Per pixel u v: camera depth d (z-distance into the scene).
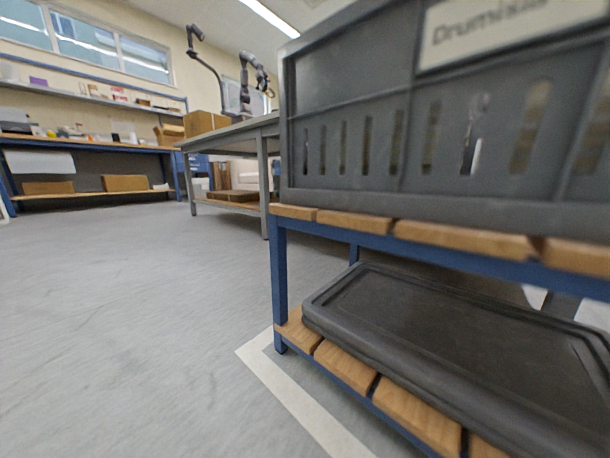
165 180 3.767
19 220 2.105
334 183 0.340
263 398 0.418
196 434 0.360
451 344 0.382
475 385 0.314
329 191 0.338
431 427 0.292
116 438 0.355
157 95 3.531
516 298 0.745
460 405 0.286
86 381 0.454
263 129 1.196
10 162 2.215
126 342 0.560
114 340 0.567
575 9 0.155
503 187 0.207
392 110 0.260
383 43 0.252
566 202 0.182
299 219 0.372
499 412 0.264
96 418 0.385
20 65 2.481
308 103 0.342
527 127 0.205
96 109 3.019
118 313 0.677
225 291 0.801
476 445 0.273
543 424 0.257
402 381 0.341
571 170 0.177
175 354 0.521
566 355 0.357
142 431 0.365
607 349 0.365
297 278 0.898
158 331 0.598
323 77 0.314
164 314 0.671
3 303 0.734
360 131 0.293
